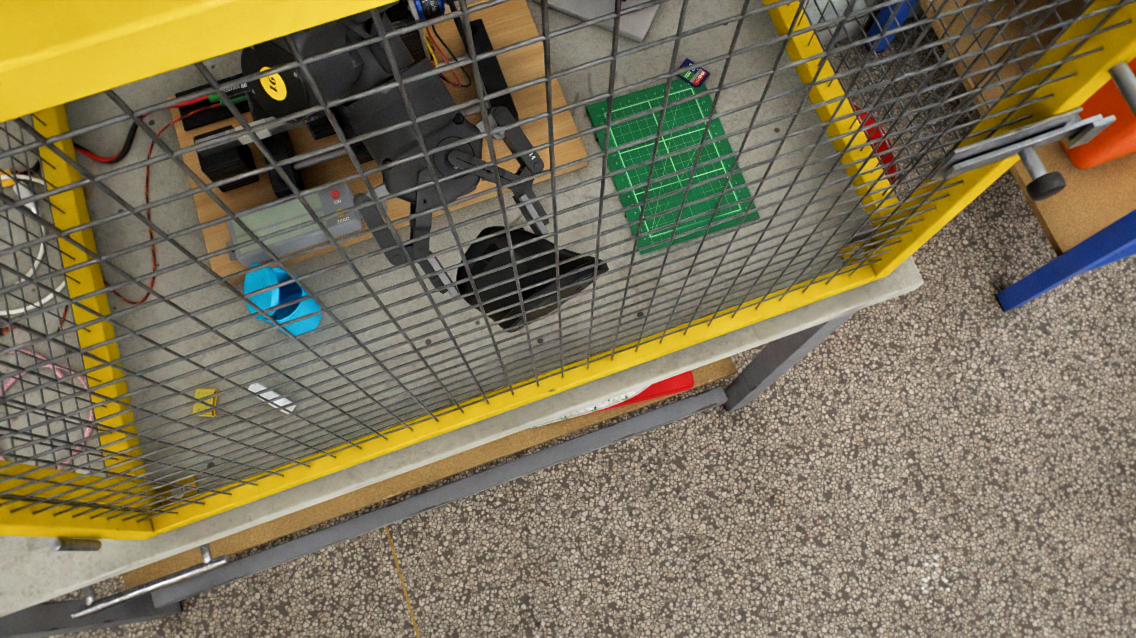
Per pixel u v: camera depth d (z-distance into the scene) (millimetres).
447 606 1597
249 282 787
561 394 844
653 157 403
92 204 901
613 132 918
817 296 841
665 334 804
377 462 827
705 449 1674
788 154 464
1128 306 1748
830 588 1602
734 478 1658
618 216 895
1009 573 1608
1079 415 1688
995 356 1721
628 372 849
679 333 831
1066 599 1595
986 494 1648
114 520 723
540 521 1638
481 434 833
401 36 718
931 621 1586
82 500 679
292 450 830
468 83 913
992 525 1632
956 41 400
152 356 856
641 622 1588
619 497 1650
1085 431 1680
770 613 1591
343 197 850
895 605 1594
